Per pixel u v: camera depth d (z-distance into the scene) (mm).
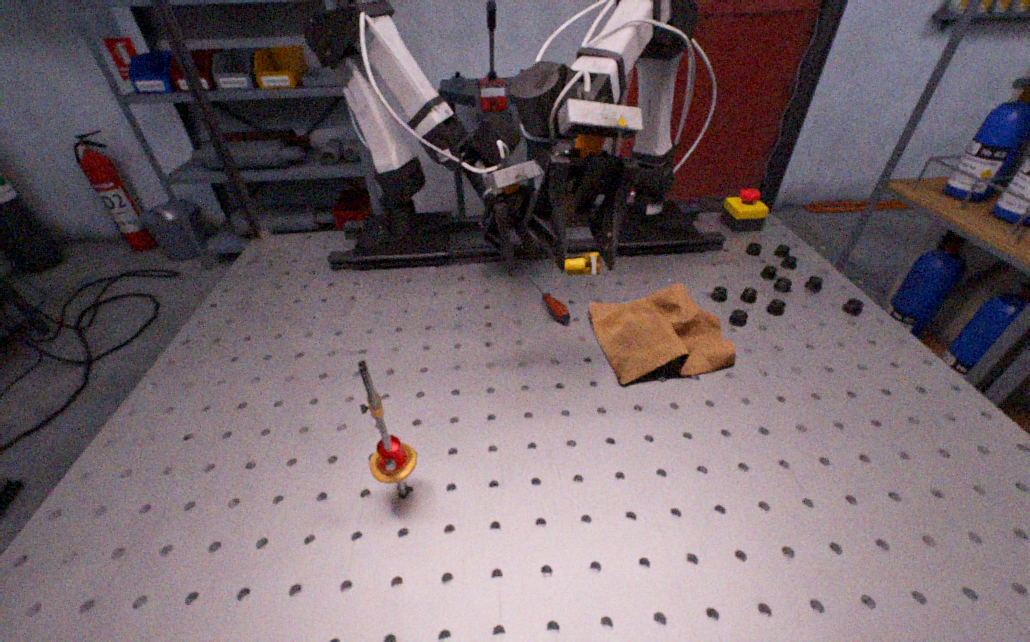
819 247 2488
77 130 2358
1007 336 1150
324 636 425
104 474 567
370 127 824
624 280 879
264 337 769
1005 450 565
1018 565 460
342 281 899
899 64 2411
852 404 627
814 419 608
